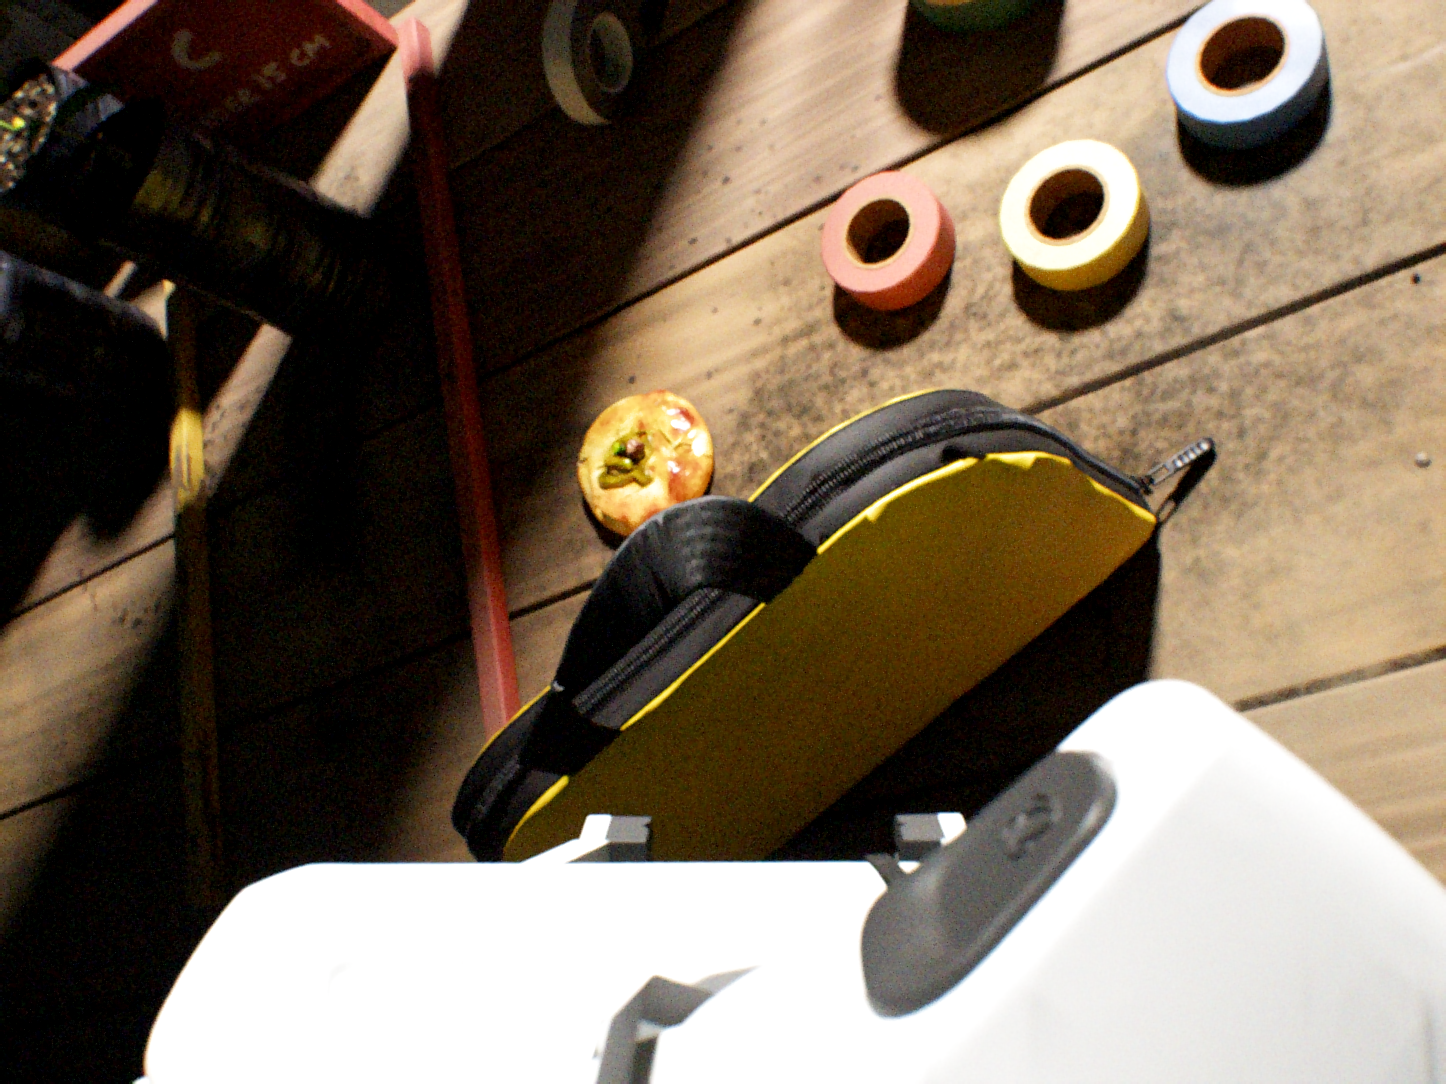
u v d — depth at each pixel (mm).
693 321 673
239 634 811
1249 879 107
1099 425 544
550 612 683
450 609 721
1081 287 559
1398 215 500
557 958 201
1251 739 111
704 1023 127
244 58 834
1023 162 590
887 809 560
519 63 786
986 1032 103
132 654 867
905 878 128
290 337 848
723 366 656
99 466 934
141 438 914
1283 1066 107
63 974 835
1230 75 547
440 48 829
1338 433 495
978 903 116
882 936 120
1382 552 478
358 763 734
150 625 863
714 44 705
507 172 771
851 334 620
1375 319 496
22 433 1001
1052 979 104
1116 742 120
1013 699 540
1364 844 111
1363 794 465
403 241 808
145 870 813
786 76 674
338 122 869
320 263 734
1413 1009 109
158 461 896
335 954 203
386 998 194
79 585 925
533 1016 183
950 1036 103
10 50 2664
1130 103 568
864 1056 107
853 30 657
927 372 593
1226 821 108
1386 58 514
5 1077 844
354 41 837
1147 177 557
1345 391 496
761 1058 115
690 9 720
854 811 586
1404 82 509
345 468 791
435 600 729
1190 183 546
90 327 865
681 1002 139
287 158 891
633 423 656
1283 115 516
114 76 827
